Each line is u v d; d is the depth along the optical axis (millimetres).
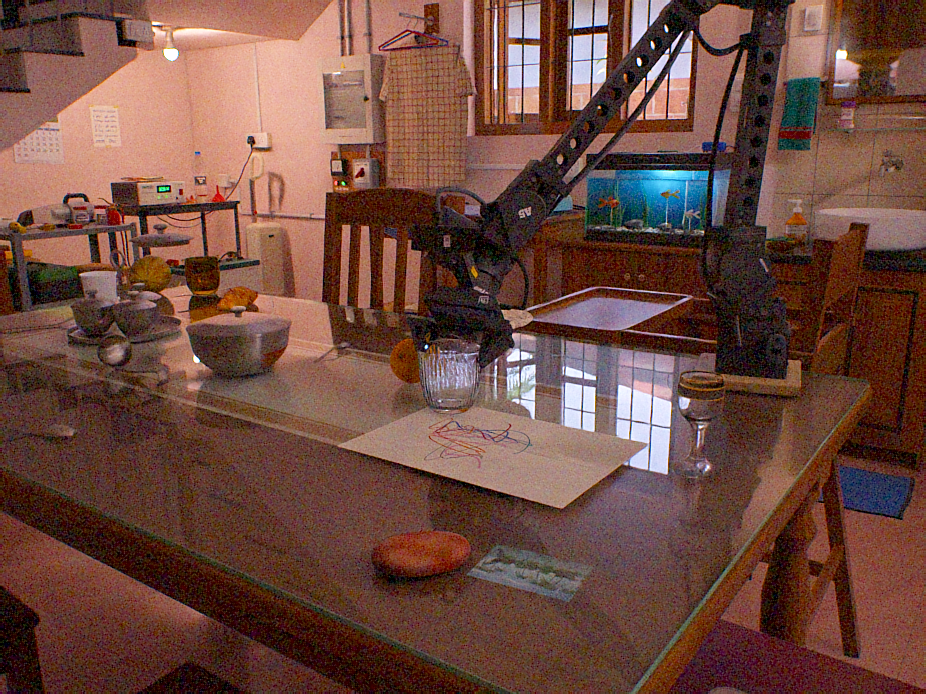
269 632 765
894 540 2284
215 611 812
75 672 1742
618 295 1875
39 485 843
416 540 676
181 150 5311
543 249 3405
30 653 1164
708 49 1057
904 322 2666
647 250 3235
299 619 620
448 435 966
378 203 2092
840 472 2744
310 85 4657
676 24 1038
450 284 1990
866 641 1822
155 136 5144
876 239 2682
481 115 4133
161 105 5148
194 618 1938
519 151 3944
